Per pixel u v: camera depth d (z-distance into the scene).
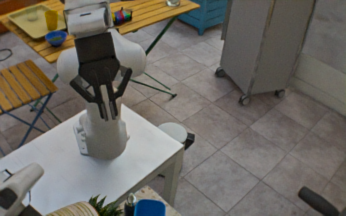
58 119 2.088
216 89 2.642
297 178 1.999
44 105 1.751
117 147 1.114
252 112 2.463
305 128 2.374
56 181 1.020
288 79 2.532
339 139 2.311
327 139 2.300
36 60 2.742
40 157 1.087
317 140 2.284
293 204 1.842
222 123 2.339
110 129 1.054
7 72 1.828
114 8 1.957
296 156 2.147
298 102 2.614
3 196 0.361
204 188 1.893
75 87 0.649
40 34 1.646
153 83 2.628
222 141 2.202
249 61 2.350
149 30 3.310
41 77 1.818
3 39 2.979
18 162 1.058
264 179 1.977
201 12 3.178
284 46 2.287
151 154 1.151
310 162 2.112
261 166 2.057
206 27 3.323
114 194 1.008
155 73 2.736
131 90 2.535
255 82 2.404
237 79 2.542
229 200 1.840
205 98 2.543
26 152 1.096
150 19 1.876
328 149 2.220
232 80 2.761
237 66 2.508
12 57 2.751
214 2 3.199
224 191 1.887
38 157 1.086
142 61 0.946
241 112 2.451
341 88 2.447
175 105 2.445
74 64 0.883
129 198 0.717
